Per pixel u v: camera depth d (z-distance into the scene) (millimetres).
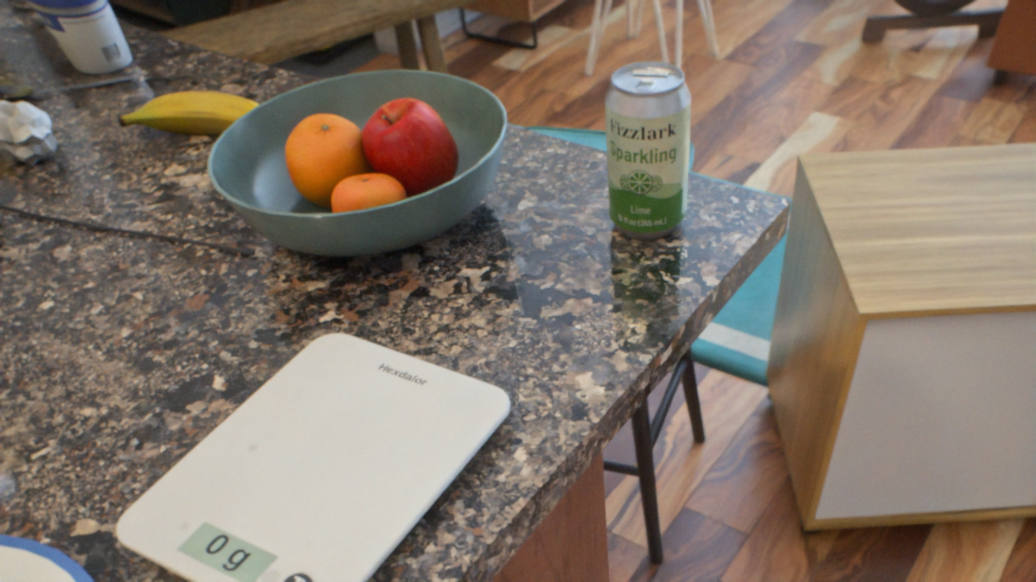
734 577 1591
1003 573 1562
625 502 1721
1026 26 2561
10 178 825
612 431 597
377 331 641
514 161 786
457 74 2996
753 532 1654
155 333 657
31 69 972
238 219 753
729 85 2826
